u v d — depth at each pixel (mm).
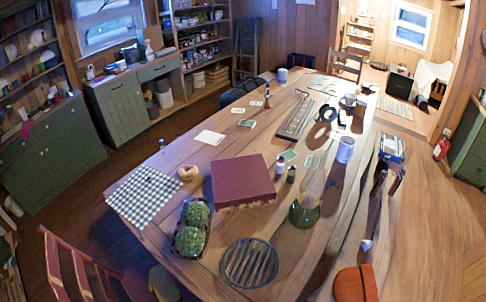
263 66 3334
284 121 1197
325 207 762
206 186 869
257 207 781
